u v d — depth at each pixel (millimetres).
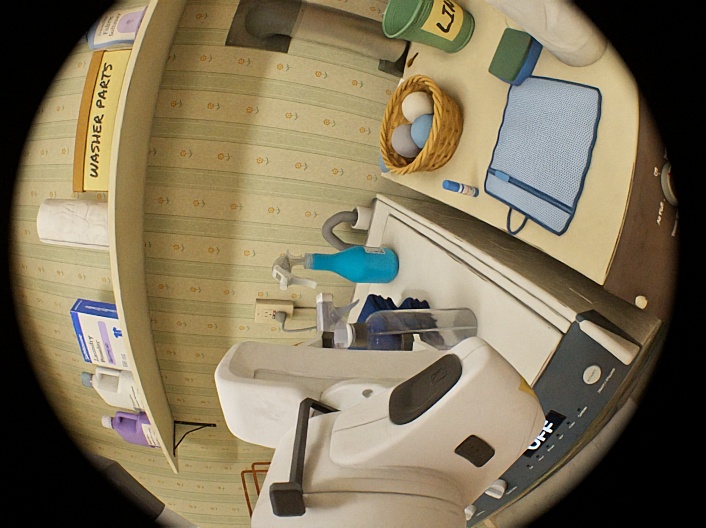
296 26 555
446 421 85
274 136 750
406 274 630
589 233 265
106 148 434
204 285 834
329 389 160
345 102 772
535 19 197
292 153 783
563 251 301
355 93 770
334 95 756
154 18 363
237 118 700
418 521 60
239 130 714
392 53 650
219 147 713
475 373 87
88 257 669
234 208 786
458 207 499
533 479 285
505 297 384
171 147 667
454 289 489
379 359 203
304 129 768
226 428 1080
